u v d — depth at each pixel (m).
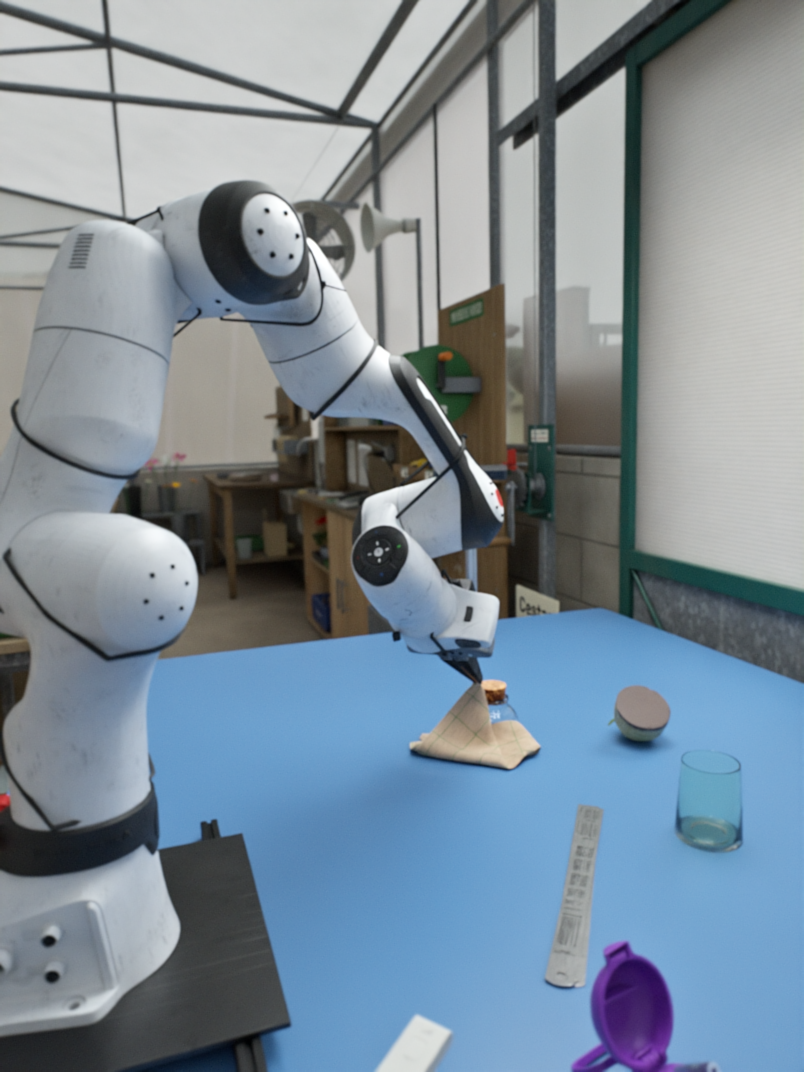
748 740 1.128
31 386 0.598
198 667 1.547
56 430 0.588
